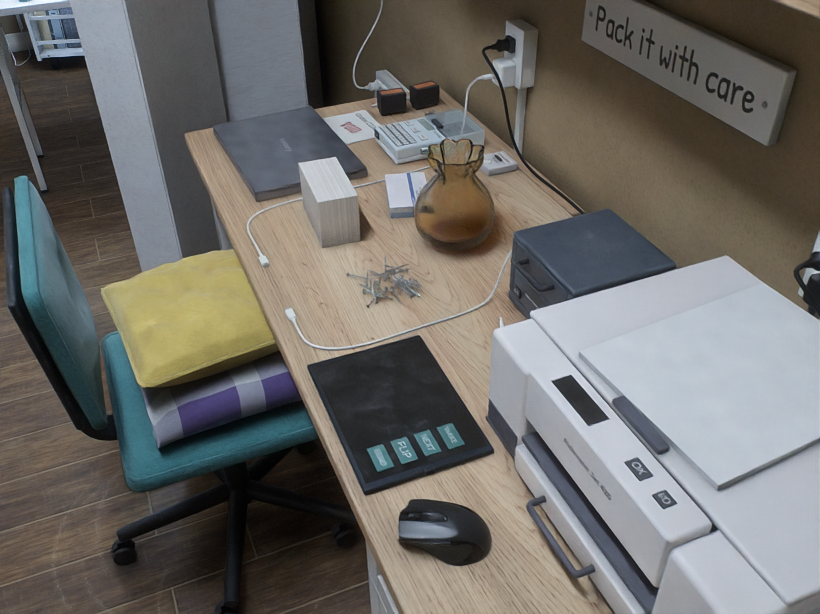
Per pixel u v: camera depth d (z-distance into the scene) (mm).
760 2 1014
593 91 1399
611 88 1349
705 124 1161
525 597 858
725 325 933
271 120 1766
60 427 2111
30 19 3915
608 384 867
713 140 1154
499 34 1658
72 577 1752
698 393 845
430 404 1079
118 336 1681
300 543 1812
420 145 1634
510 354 934
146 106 1787
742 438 794
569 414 838
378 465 994
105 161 3307
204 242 2177
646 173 1318
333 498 1910
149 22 1765
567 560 849
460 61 1860
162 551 1801
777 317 943
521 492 970
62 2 2531
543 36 1504
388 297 1274
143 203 1948
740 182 1126
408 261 1364
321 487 1937
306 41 2821
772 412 821
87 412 1280
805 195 1025
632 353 897
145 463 1400
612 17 1270
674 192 1264
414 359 1152
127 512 1888
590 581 872
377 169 1626
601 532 850
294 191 1549
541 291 1116
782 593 668
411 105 1871
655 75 1209
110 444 2060
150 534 1838
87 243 2816
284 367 1454
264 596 1707
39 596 1717
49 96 3854
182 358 1353
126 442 1450
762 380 859
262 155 1634
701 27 1113
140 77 1747
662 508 740
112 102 1792
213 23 2186
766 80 1014
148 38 1765
